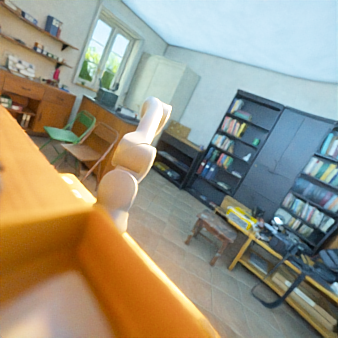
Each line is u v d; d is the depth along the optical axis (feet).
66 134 8.337
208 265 7.063
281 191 9.916
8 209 0.441
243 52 10.927
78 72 11.764
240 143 12.106
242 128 11.334
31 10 9.213
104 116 8.977
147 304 0.309
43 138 10.802
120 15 11.756
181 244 7.519
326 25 6.911
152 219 8.200
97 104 9.291
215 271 6.918
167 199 10.617
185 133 13.608
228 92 12.815
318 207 9.798
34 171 0.619
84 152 7.412
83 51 11.413
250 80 12.089
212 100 13.391
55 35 9.576
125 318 0.328
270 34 8.156
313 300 7.338
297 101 10.633
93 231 0.393
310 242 9.234
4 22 8.867
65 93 10.495
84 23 10.860
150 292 0.308
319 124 9.224
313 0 6.279
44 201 0.517
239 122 12.218
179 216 9.477
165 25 12.382
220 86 13.141
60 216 0.341
